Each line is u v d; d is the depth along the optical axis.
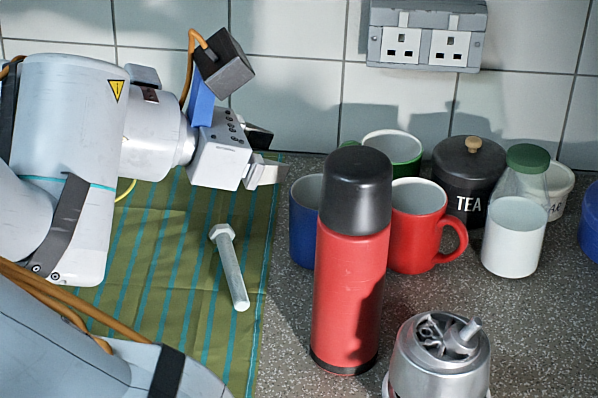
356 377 1.252
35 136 1.030
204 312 1.325
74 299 0.794
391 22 1.426
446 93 1.525
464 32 1.429
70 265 1.025
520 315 1.345
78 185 1.024
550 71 1.496
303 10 1.464
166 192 1.511
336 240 1.142
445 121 1.551
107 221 1.058
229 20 1.480
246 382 1.238
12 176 0.979
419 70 1.506
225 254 1.379
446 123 1.553
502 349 1.297
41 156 1.025
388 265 1.396
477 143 1.440
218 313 1.325
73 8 1.482
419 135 1.567
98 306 1.327
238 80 1.164
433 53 1.449
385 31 1.434
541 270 1.413
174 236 1.437
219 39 1.185
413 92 1.527
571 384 1.258
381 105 1.542
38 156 1.026
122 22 1.490
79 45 1.515
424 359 1.101
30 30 1.505
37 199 1.000
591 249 1.425
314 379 1.247
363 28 1.474
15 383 0.709
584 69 1.491
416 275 1.396
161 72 1.532
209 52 1.154
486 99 1.527
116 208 1.477
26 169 1.029
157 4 1.471
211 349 1.277
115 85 1.053
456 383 1.096
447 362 1.094
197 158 1.202
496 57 1.488
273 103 1.550
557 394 1.245
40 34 1.508
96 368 0.735
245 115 1.565
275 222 1.468
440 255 1.391
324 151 1.593
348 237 1.140
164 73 1.532
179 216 1.470
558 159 1.580
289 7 1.462
